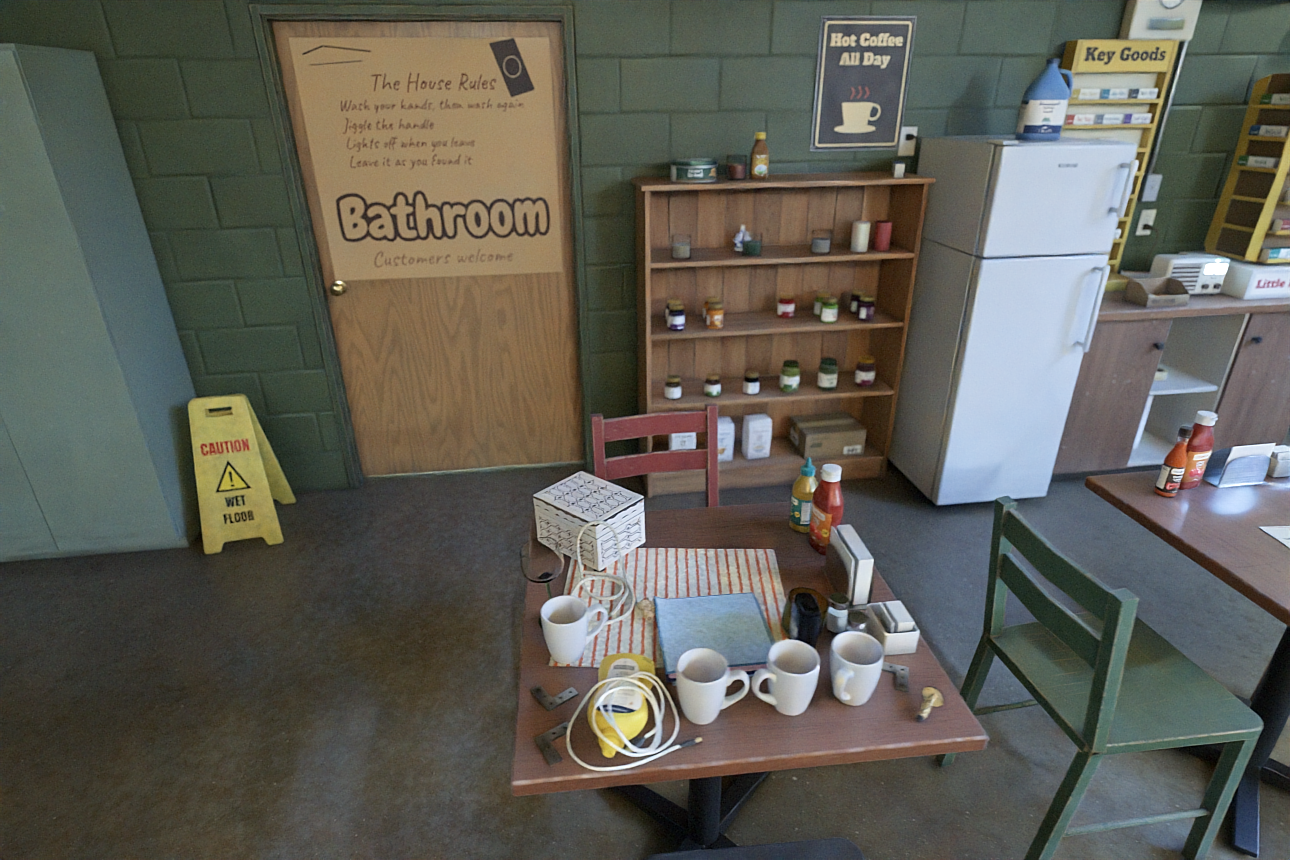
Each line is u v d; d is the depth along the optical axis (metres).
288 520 3.175
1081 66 2.964
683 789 1.923
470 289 3.188
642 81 2.864
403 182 2.962
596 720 1.129
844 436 3.381
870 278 3.334
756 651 1.311
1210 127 3.277
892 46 2.935
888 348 3.300
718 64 2.880
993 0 2.924
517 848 1.776
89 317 2.512
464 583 2.750
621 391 3.412
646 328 2.982
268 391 3.174
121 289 2.638
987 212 2.650
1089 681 1.655
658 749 1.126
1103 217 2.697
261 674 2.323
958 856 1.747
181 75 2.640
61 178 2.350
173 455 2.916
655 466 2.194
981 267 2.716
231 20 2.590
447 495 3.363
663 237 3.119
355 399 3.324
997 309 2.796
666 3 2.762
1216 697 1.609
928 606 2.601
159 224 2.835
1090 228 2.708
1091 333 2.831
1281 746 2.031
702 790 1.634
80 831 1.828
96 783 1.957
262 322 3.047
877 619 1.332
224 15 2.584
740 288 3.265
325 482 3.394
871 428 3.537
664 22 2.788
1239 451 1.830
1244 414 3.313
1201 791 1.902
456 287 3.175
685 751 1.128
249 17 2.594
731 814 1.802
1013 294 2.779
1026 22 2.975
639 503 1.586
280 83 2.721
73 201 2.402
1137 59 2.984
